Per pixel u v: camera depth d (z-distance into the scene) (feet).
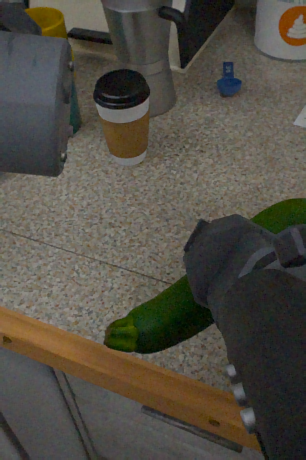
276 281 0.552
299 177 2.079
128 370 1.585
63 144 0.849
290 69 2.627
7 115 0.730
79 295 1.755
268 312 0.485
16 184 2.165
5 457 3.053
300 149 2.196
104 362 1.611
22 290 1.786
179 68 2.657
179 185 2.094
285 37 2.591
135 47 2.191
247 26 2.966
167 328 1.080
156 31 2.154
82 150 2.291
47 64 0.736
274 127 2.311
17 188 2.147
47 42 0.763
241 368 0.471
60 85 0.736
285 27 2.557
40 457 3.213
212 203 2.011
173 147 2.262
